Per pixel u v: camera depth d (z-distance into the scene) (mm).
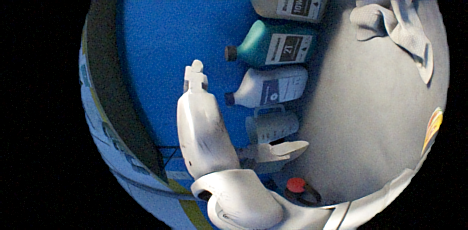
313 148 446
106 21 164
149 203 448
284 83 429
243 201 60
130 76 351
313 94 448
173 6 333
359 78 303
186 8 355
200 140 95
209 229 595
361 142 282
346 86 339
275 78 419
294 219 51
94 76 115
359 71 302
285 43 368
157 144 545
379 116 245
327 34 381
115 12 215
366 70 284
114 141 232
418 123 128
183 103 118
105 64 191
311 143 456
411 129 146
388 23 182
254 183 79
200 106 118
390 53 221
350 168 295
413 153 104
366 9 214
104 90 172
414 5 127
